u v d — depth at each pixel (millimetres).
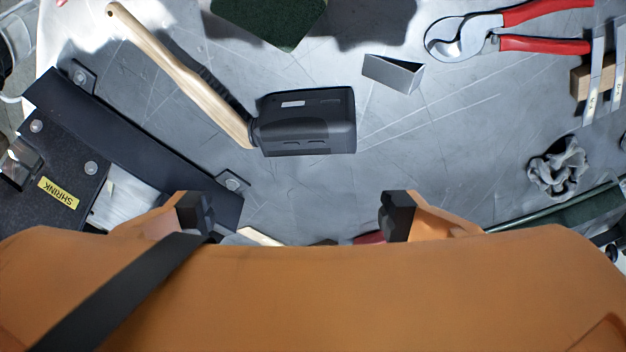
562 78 179
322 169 403
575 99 180
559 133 248
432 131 306
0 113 1231
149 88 282
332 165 392
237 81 275
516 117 253
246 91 287
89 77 246
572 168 289
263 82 275
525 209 434
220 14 176
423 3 172
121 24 165
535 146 284
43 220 186
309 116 242
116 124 308
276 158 391
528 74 197
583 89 159
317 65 250
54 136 217
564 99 201
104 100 296
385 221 98
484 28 164
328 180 426
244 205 532
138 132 339
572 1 93
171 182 370
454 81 237
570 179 298
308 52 238
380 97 276
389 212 90
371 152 357
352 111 238
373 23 201
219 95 266
